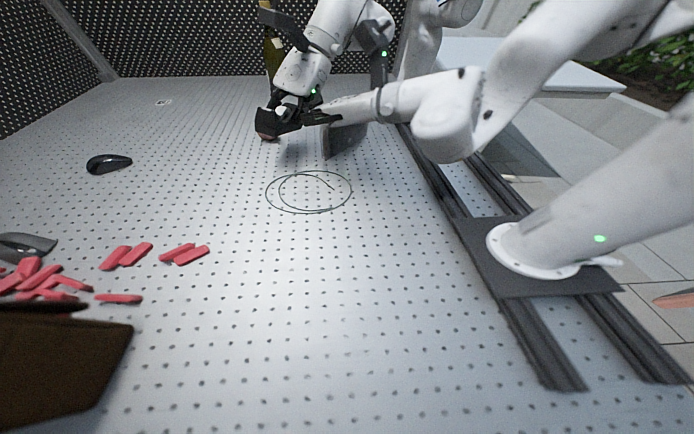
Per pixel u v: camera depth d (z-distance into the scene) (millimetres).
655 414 258
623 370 287
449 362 292
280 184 527
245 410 261
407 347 304
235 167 579
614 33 288
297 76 474
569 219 260
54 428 251
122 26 885
